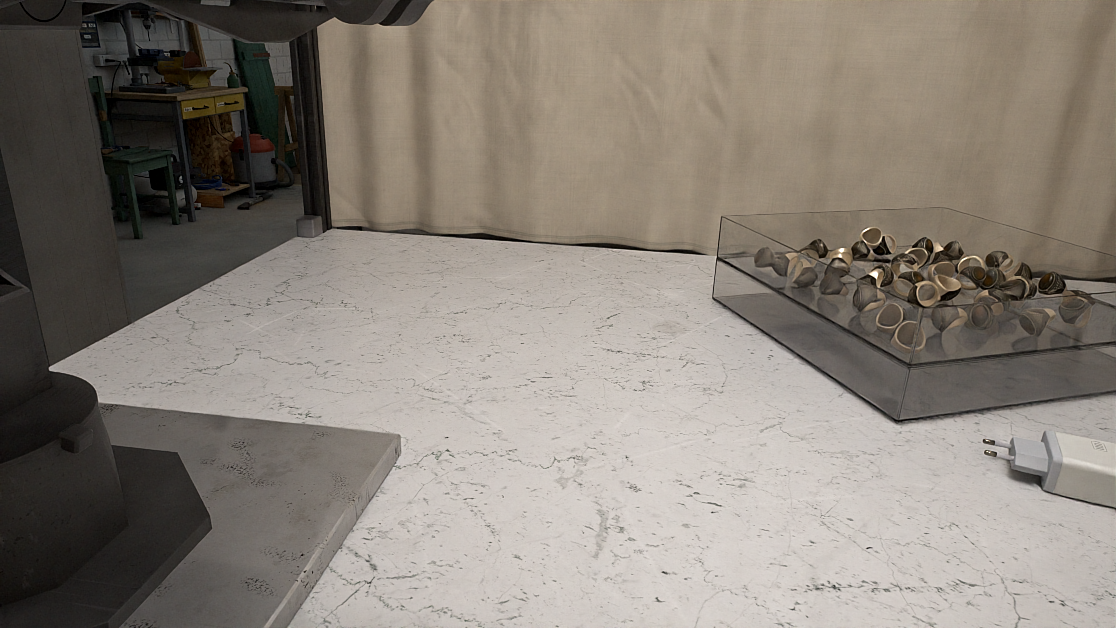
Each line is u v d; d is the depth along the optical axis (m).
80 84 2.338
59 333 2.331
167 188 4.671
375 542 0.458
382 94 1.094
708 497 0.515
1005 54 0.966
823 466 0.558
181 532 0.418
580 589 0.425
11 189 2.115
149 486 0.459
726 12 0.986
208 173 5.632
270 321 0.791
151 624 0.366
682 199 1.091
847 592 0.431
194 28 5.454
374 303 0.854
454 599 0.414
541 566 0.443
